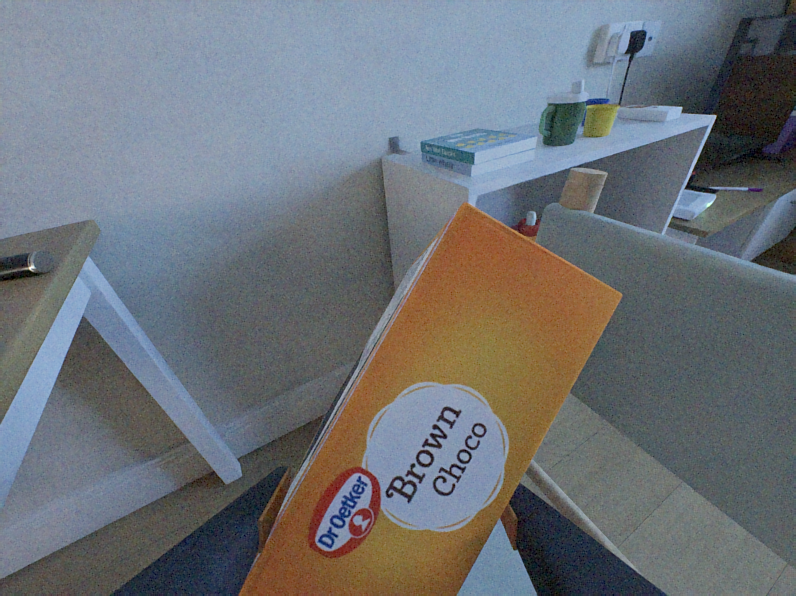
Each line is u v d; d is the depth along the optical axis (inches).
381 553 3.92
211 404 32.96
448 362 3.98
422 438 3.95
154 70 19.51
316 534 3.89
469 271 4.00
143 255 23.81
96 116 19.24
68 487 29.61
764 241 50.48
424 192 24.14
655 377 7.40
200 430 29.91
